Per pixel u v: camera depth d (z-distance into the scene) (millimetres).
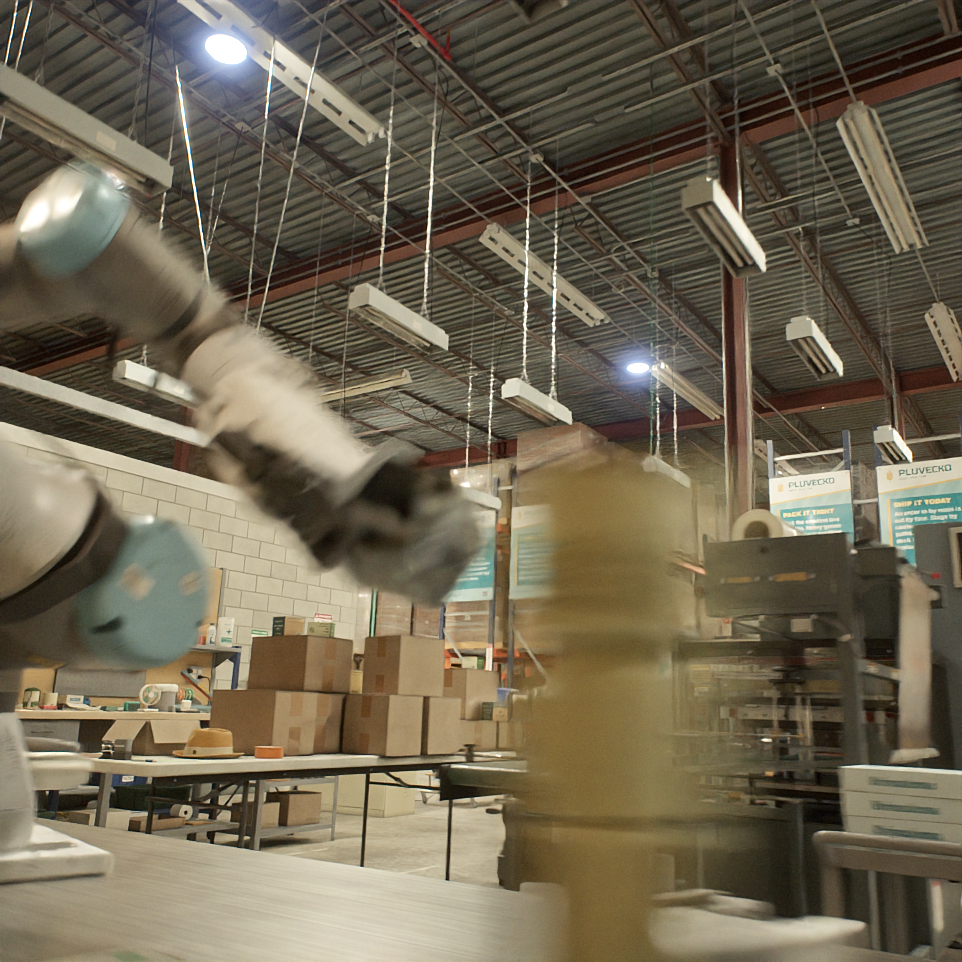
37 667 541
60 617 491
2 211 10175
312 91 7498
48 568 472
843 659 2733
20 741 582
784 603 2866
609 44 7358
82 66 7815
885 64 7333
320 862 603
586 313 11457
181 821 5652
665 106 8133
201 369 564
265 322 12851
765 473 19908
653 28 6657
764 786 3863
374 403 16164
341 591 11635
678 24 7069
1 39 7577
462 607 14803
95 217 513
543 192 8906
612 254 9774
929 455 18248
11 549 465
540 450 14604
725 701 3877
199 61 7692
